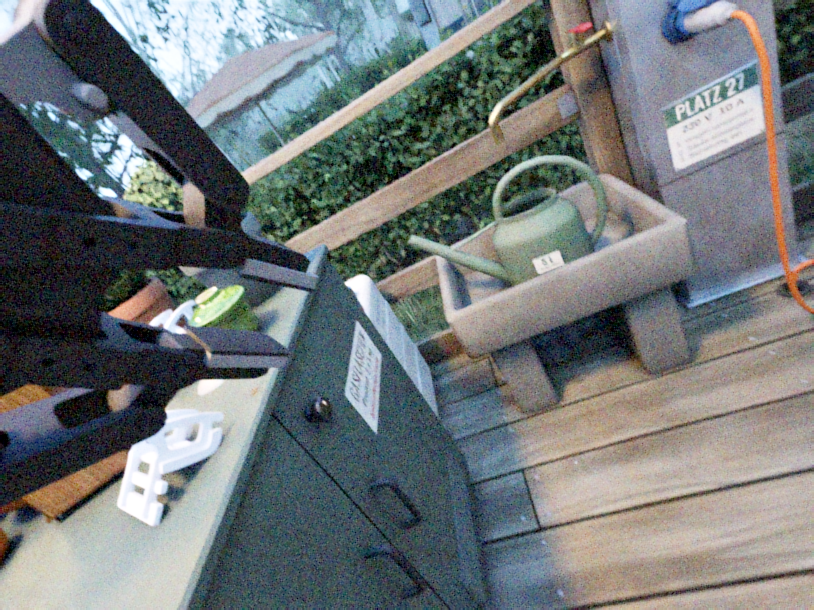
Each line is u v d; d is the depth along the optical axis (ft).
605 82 3.519
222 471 1.324
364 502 1.924
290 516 1.466
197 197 0.438
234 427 1.494
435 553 2.369
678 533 2.724
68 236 0.333
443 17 17.643
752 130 3.241
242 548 1.242
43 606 1.271
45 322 0.361
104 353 0.384
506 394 4.231
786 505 2.590
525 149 9.063
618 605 2.608
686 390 3.386
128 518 1.395
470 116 8.523
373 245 9.894
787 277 3.081
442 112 9.211
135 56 0.337
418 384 4.151
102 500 1.577
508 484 3.500
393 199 4.149
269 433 1.540
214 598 1.109
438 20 17.689
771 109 2.543
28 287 0.345
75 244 0.338
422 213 10.477
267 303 2.380
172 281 10.907
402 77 3.516
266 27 65.518
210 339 0.517
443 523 2.648
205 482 1.326
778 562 2.427
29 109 32.669
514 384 3.740
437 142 8.960
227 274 2.279
